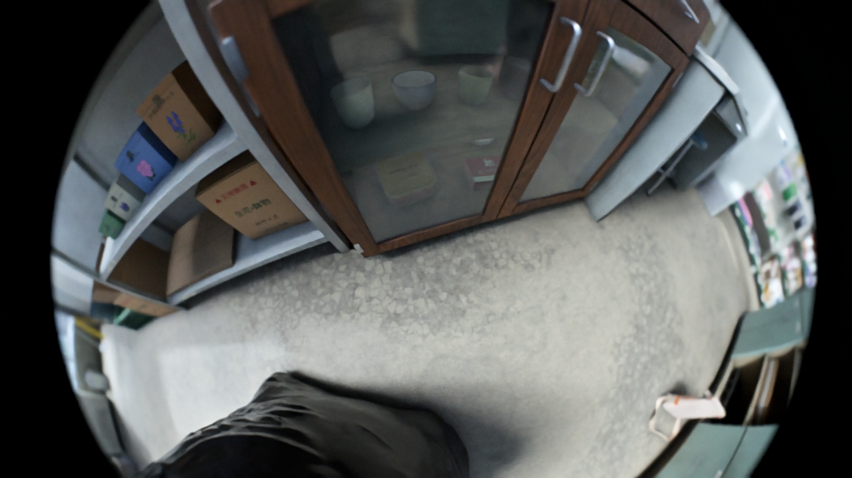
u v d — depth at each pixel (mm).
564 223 715
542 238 692
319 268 650
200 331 549
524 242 686
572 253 676
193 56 74
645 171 437
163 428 320
